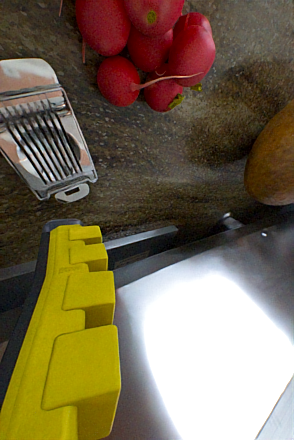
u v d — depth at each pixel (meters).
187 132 0.268
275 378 0.188
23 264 0.259
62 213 0.241
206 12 0.189
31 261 0.265
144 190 0.297
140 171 0.266
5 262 0.245
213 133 0.300
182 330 0.196
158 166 0.280
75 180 0.219
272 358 0.202
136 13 0.117
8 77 0.141
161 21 0.119
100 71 0.154
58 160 0.192
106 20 0.125
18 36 0.135
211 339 0.198
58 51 0.149
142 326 0.188
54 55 0.149
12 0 0.125
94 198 0.252
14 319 0.189
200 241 0.389
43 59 0.147
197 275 0.261
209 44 0.142
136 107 0.205
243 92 0.280
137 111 0.209
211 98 0.254
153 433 0.138
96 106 0.184
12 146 0.156
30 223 0.227
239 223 0.541
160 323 0.195
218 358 0.186
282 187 0.296
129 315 0.193
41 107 0.162
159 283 0.233
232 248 0.336
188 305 0.220
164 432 0.140
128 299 0.206
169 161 0.286
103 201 0.265
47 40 0.143
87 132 0.194
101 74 0.153
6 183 0.186
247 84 0.274
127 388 0.152
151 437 0.136
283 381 0.188
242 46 0.232
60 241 0.057
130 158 0.242
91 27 0.129
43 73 0.149
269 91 0.310
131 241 0.347
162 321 0.197
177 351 0.180
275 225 0.459
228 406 0.161
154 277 0.238
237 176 0.443
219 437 0.146
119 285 0.221
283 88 0.324
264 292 0.271
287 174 0.283
